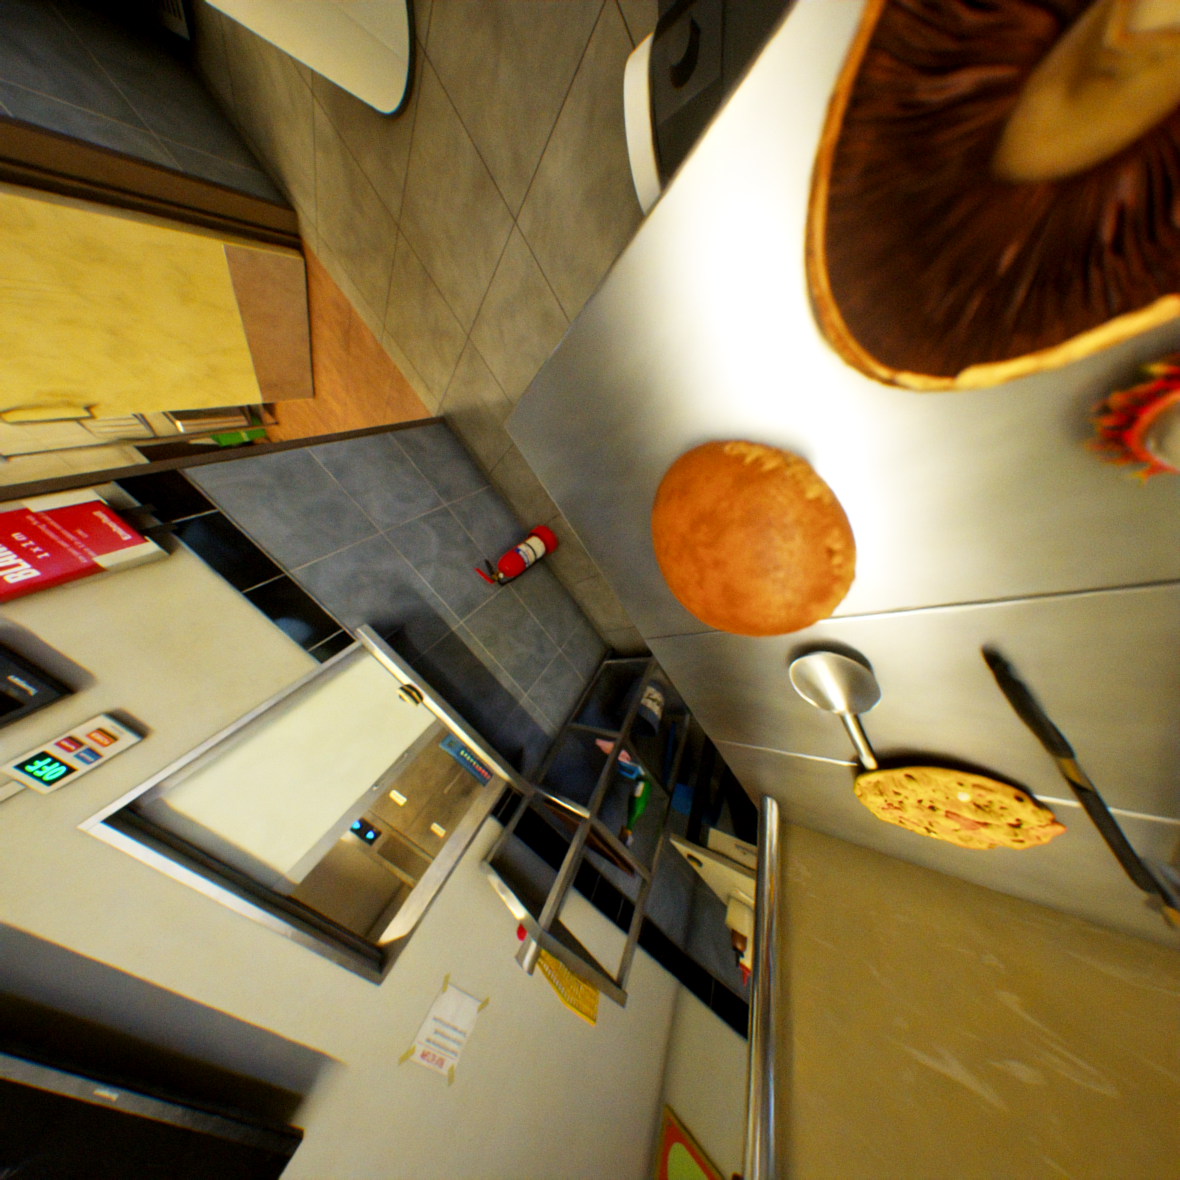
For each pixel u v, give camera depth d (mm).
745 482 110
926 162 72
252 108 1018
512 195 789
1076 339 72
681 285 130
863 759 220
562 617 1647
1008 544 125
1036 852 205
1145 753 142
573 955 808
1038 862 209
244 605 819
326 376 1726
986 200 73
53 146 786
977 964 228
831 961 266
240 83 989
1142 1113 168
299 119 958
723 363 139
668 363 150
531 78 652
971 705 170
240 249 1134
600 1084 1173
